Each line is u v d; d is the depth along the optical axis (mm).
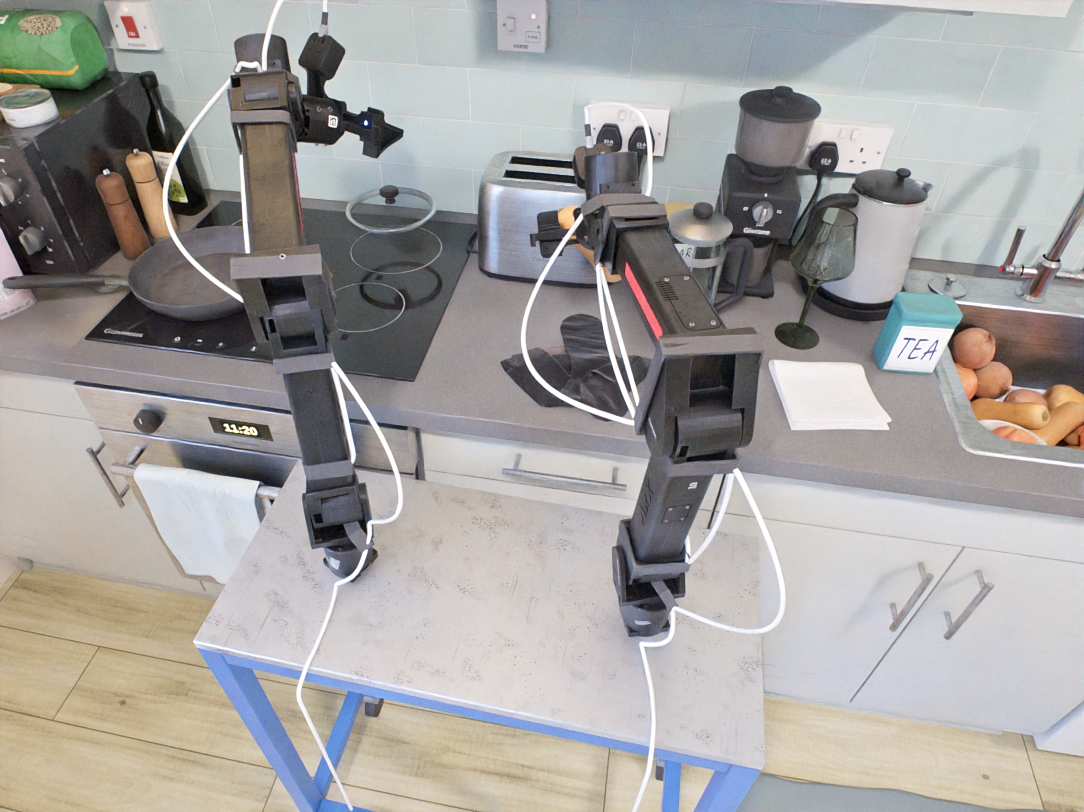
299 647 889
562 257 1297
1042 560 1134
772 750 1619
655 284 674
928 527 1130
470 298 1320
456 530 1020
